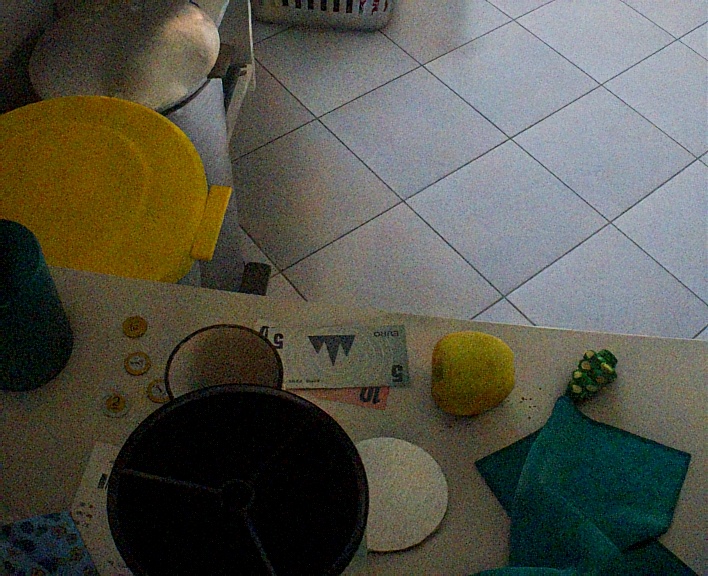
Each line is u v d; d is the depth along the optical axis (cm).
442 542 69.4
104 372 78.9
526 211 194.0
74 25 137.4
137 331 81.8
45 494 70.2
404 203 194.4
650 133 211.6
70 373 78.5
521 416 77.7
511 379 74.7
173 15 139.7
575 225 191.8
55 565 65.3
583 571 63.9
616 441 75.7
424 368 80.8
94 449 73.4
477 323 84.3
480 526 70.5
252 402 58.0
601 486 72.7
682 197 198.1
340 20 230.9
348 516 60.4
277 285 178.7
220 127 145.1
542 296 179.0
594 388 77.3
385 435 76.1
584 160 204.8
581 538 65.6
